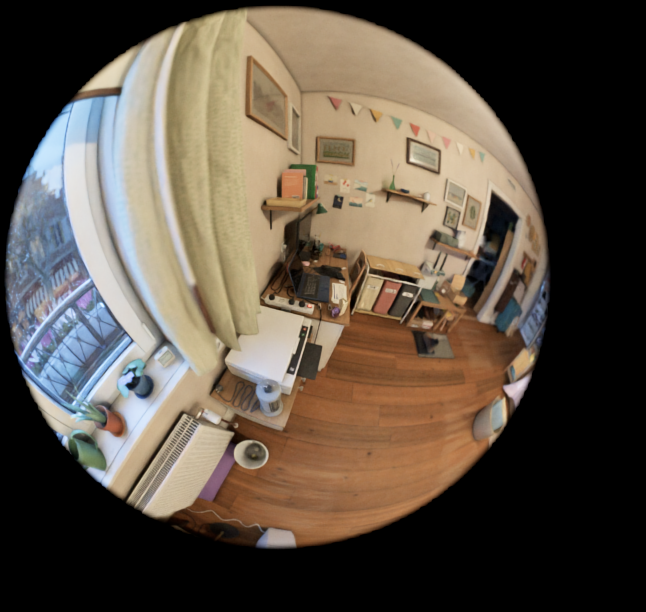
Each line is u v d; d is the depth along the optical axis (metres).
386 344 1.459
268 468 0.585
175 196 0.253
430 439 0.441
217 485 0.383
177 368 0.455
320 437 0.788
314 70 0.549
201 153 0.198
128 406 0.274
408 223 1.371
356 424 0.831
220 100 0.181
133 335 0.390
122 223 0.163
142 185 0.150
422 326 1.550
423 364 1.136
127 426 0.210
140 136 0.109
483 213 0.752
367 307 1.776
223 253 0.381
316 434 0.814
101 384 0.229
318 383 1.196
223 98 0.179
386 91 0.560
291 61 0.452
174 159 0.206
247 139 0.563
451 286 1.342
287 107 0.765
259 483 0.467
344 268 1.409
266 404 0.447
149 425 0.258
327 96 0.918
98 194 0.213
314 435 0.808
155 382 0.388
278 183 1.028
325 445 0.725
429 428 0.543
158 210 0.187
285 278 1.276
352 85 0.660
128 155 0.116
